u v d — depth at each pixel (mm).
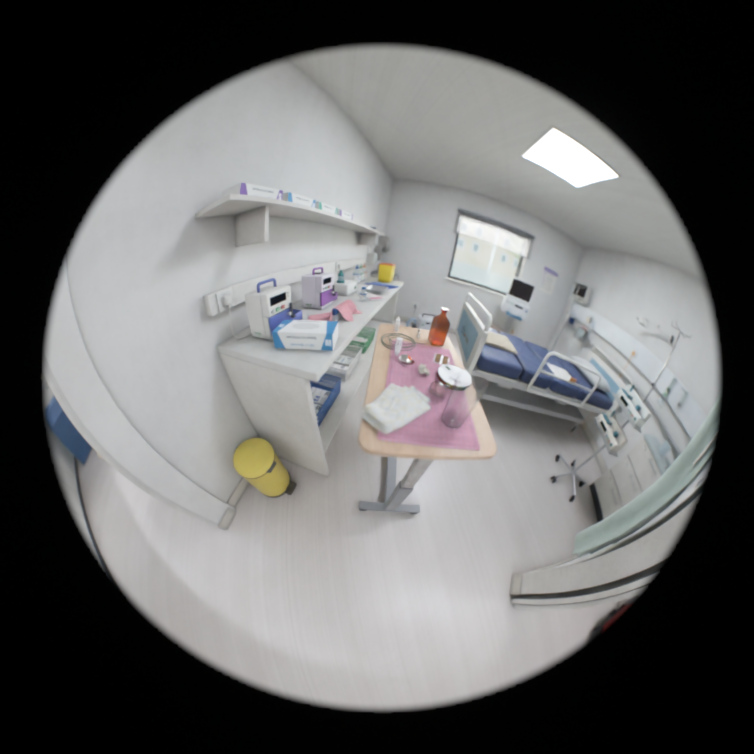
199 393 577
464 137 587
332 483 1094
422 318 2686
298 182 636
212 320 573
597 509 721
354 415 1586
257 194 367
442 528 905
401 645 266
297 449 963
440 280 2839
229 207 322
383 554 765
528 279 2347
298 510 905
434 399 599
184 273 364
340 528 866
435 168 1341
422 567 702
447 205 2036
